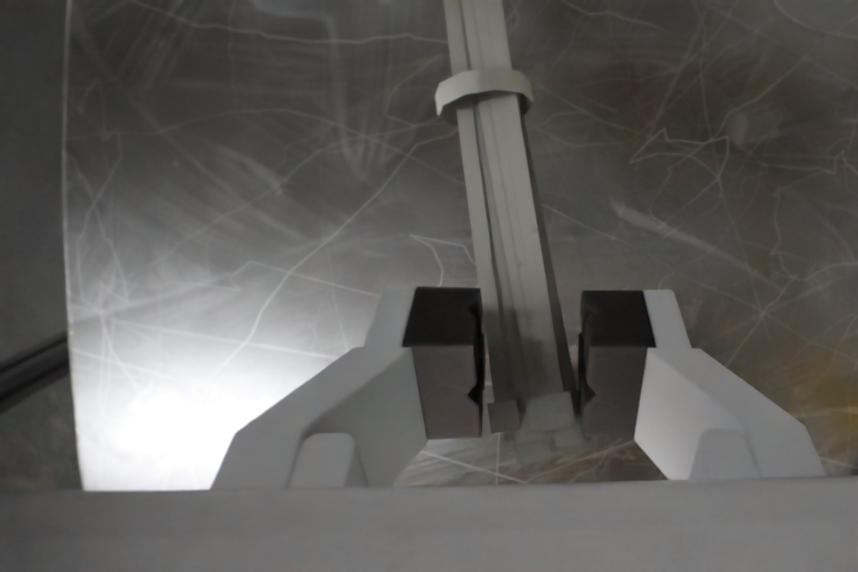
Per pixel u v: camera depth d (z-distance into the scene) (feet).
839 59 0.530
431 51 0.493
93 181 0.496
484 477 0.663
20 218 2.937
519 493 0.181
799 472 0.229
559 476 0.674
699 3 0.500
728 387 0.263
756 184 0.569
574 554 0.165
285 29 0.471
